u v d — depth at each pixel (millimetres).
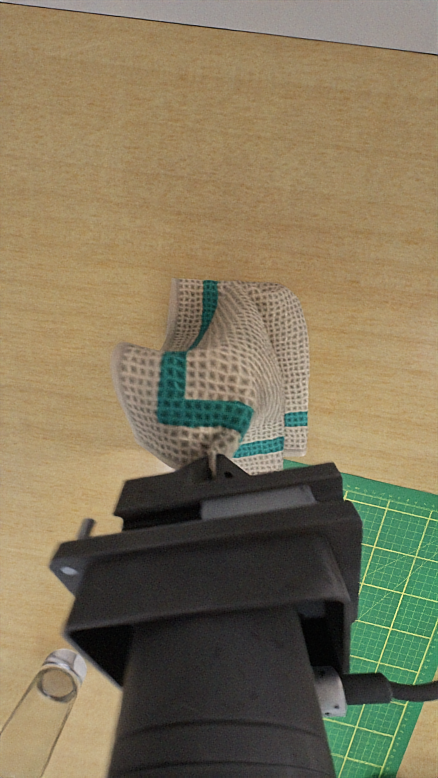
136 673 75
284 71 285
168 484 115
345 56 281
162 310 321
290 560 83
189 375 164
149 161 302
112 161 304
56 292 325
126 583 87
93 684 386
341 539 91
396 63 279
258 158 296
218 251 310
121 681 105
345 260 304
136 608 81
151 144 300
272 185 299
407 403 318
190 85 292
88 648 91
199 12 273
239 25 278
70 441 346
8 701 398
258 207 302
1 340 335
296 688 70
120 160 304
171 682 68
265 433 316
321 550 84
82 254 318
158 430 178
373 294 306
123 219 311
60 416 343
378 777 377
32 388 340
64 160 307
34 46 295
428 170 289
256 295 276
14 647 386
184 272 314
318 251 304
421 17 250
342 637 88
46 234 318
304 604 111
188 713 62
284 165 296
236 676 67
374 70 281
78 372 335
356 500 333
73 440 345
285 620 83
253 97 290
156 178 304
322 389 321
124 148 302
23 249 321
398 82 281
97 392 336
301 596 74
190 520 112
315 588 75
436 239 296
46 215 315
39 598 375
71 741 400
